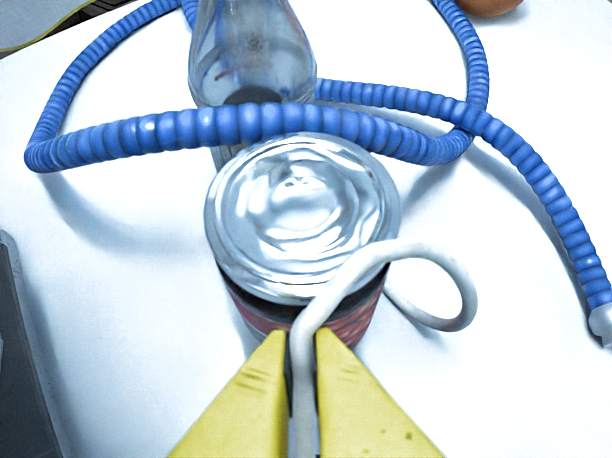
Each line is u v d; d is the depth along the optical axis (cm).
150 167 29.0
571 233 23.6
